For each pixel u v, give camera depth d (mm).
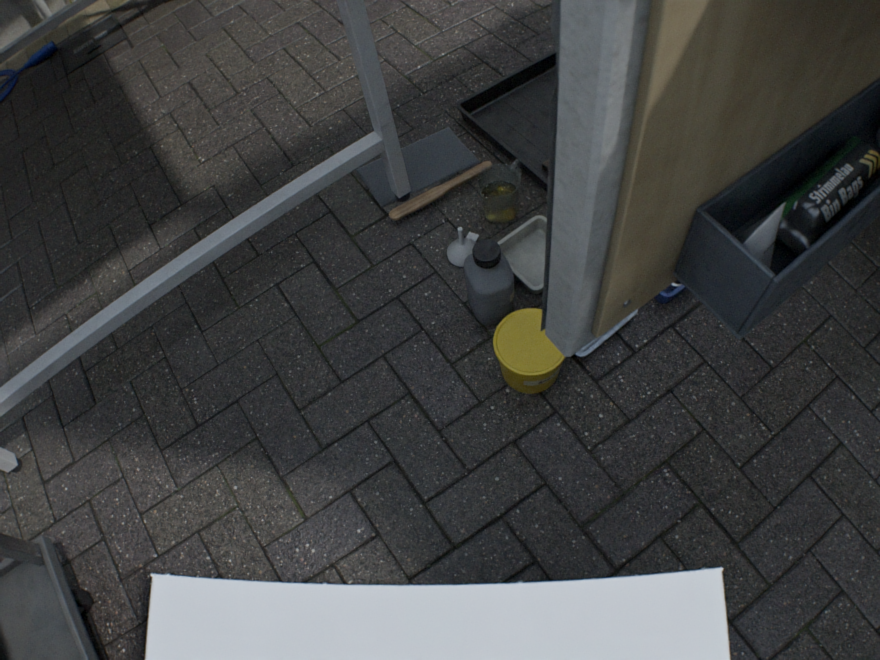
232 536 1112
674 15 260
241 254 1421
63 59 2009
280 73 1724
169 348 1326
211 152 1606
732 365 1139
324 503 1122
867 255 1207
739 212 522
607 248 440
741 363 1139
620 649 398
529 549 1038
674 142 357
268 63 1757
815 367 1110
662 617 404
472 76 1604
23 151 1781
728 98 355
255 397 1242
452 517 1081
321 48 1753
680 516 1025
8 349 1396
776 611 919
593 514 1050
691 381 1137
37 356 1371
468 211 1388
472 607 427
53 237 1553
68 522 1162
